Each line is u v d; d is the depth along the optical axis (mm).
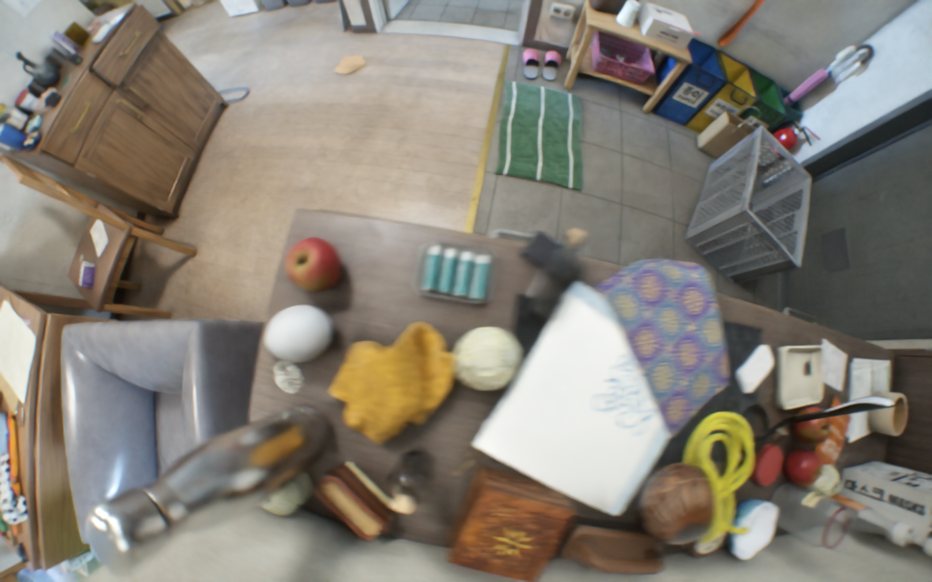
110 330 474
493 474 303
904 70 434
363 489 298
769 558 247
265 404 331
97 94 622
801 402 314
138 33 643
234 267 1238
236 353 579
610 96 1366
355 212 1268
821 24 602
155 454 668
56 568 910
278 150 1322
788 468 291
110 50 579
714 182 1194
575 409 317
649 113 1355
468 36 1419
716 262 1220
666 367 322
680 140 1334
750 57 937
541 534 259
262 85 1395
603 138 1324
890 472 241
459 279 335
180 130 1102
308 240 304
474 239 358
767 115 1003
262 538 238
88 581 95
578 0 1039
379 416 287
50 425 487
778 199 1084
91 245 808
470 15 1453
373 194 1279
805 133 909
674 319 339
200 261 1244
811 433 275
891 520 195
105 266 793
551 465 309
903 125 505
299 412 294
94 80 588
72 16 520
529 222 1260
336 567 236
